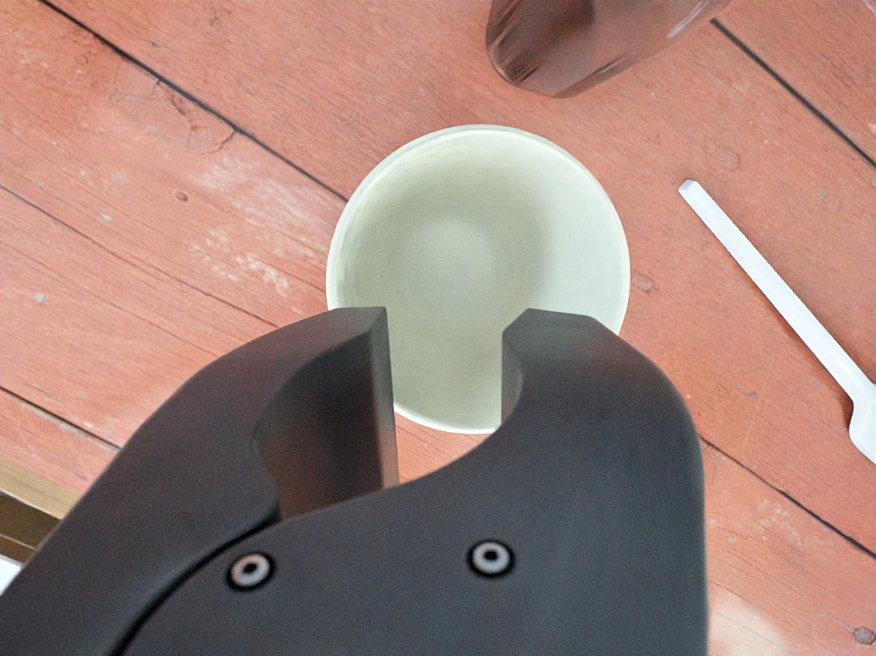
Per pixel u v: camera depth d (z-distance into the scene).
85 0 0.227
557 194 0.222
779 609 0.323
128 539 0.063
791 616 0.325
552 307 0.245
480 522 0.064
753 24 0.279
